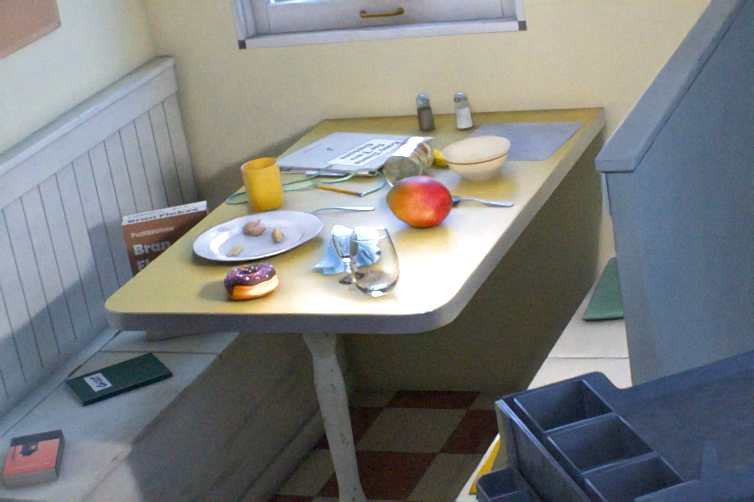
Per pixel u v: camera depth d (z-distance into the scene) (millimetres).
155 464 3588
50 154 3834
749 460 1897
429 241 3344
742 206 3307
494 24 4012
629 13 3879
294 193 3761
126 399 3644
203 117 4404
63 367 3867
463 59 4076
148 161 4248
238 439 3933
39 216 3805
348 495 3494
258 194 3660
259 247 3454
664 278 2706
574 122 3909
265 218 3582
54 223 3860
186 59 4355
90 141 3989
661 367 2682
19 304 3728
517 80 4046
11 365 3694
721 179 3126
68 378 3803
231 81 4332
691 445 1954
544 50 3991
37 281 3794
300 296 3185
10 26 3753
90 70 4090
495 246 3271
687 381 2092
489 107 4100
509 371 4364
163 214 3850
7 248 3689
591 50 3948
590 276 4176
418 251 3303
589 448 1935
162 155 4312
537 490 1942
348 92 4223
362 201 3635
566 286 4210
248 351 3987
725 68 3184
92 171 4010
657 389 2084
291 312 3118
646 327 2634
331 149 3977
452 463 4075
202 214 3834
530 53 4007
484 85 4082
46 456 3374
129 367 3774
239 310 3169
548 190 3583
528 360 4331
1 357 3661
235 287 3190
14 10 3767
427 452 4150
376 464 4135
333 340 3378
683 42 3100
